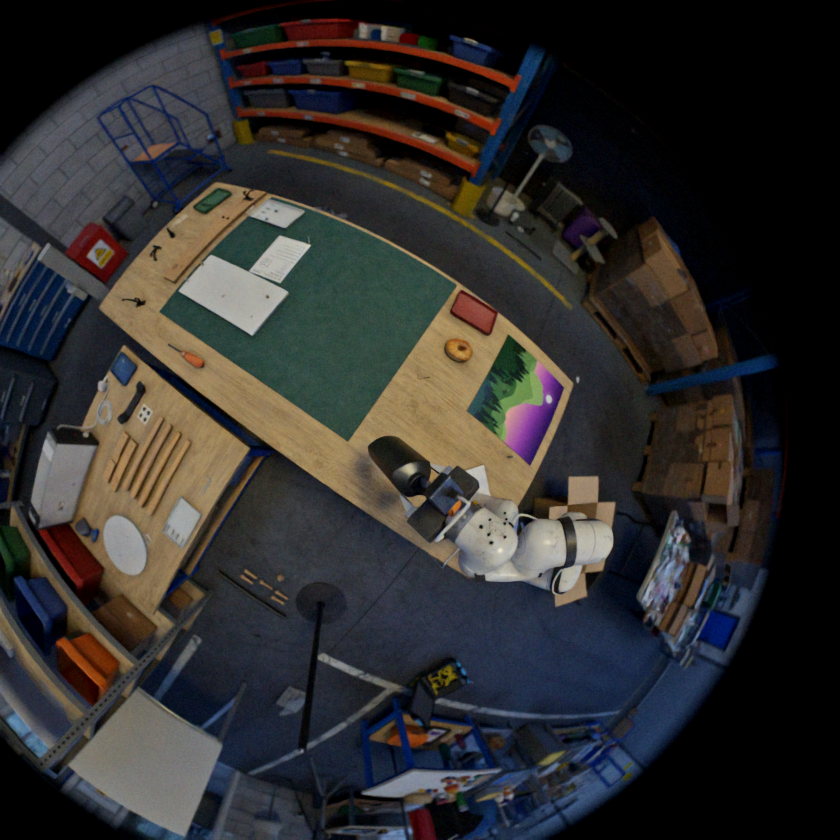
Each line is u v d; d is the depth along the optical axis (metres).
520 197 1.815
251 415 0.869
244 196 0.888
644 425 1.724
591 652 1.631
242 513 1.701
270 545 1.694
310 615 1.667
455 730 1.406
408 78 0.635
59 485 0.896
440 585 1.682
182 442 1.096
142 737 0.619
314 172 1.809
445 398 0.871
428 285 0.882
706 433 0.849
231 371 0.874
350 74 0.721
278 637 1.668
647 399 1.734
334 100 1.084
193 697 1.632
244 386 0.873
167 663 1.647
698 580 0.691
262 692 1.643
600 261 1.425
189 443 1.080
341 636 1.669
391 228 1.778
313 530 1.698
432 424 0.868
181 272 0.874
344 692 1.646
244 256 0.888
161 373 1.468
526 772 0.712
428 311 0.878
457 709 1.629
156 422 1.078
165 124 0.958
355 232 0.891
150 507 1.052
